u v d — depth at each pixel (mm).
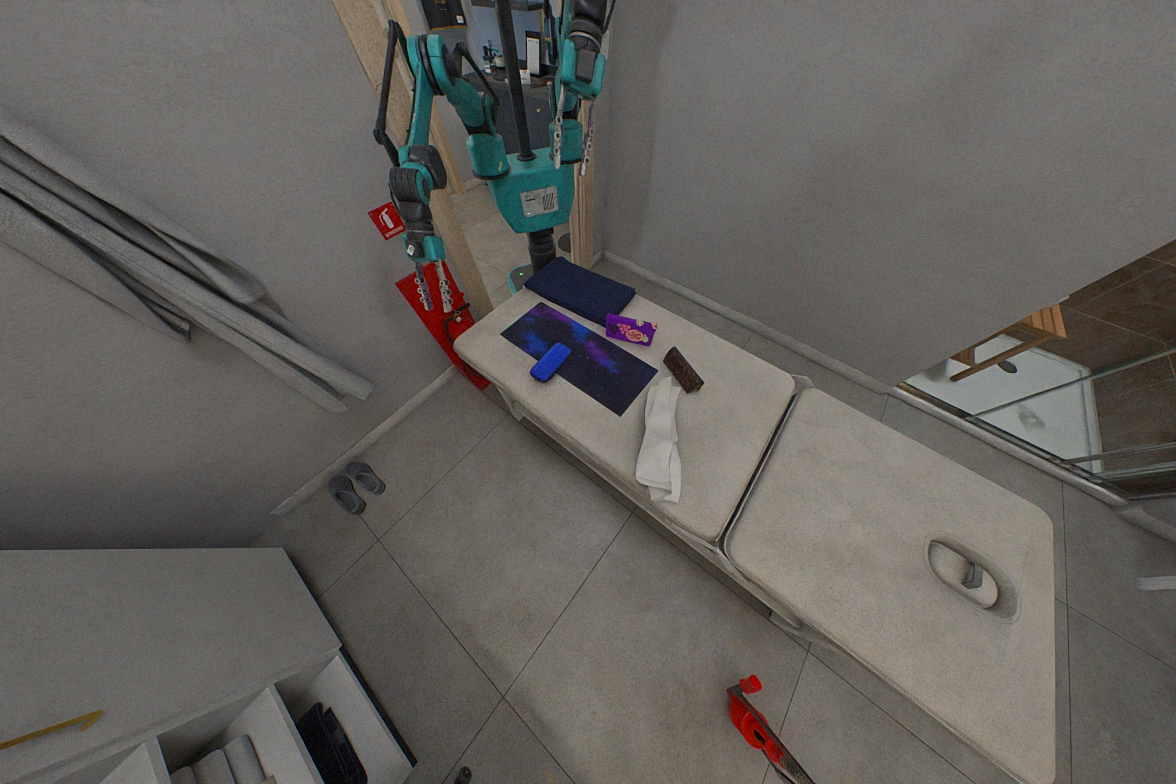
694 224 1593
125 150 544
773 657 1033
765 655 1036
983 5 702
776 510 703
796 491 724
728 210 1432
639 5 1101
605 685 1002
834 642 605
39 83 455
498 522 1279
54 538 756
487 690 997
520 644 1062
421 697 988
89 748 466
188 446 881
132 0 474
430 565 1195
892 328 1334
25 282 538
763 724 768
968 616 586
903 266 1157
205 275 662
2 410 592
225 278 672
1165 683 969
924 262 1108
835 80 937
